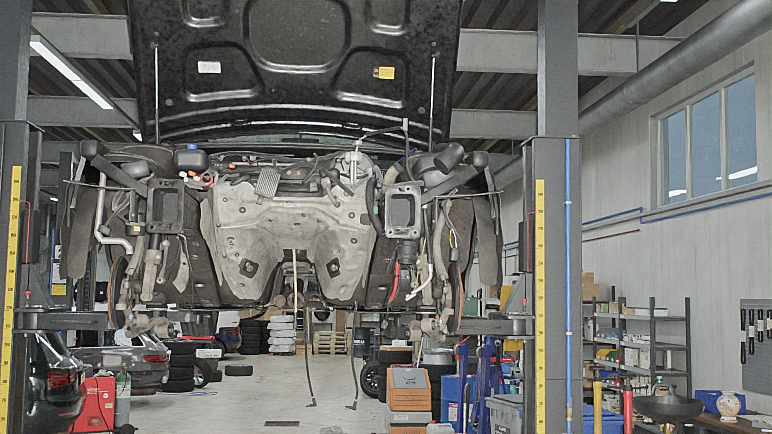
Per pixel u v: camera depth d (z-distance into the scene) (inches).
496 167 692.21
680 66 305.68
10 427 182.85
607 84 480.75
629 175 443.05
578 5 361.22
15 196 186.12
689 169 380.50
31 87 492.77
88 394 429.24
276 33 169.98
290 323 1061.11
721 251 339.43
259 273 179.08
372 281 172.67
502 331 187.20
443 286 156.23
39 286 188.14
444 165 139.18
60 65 359.02
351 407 182.24
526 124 535.19
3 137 186.25
